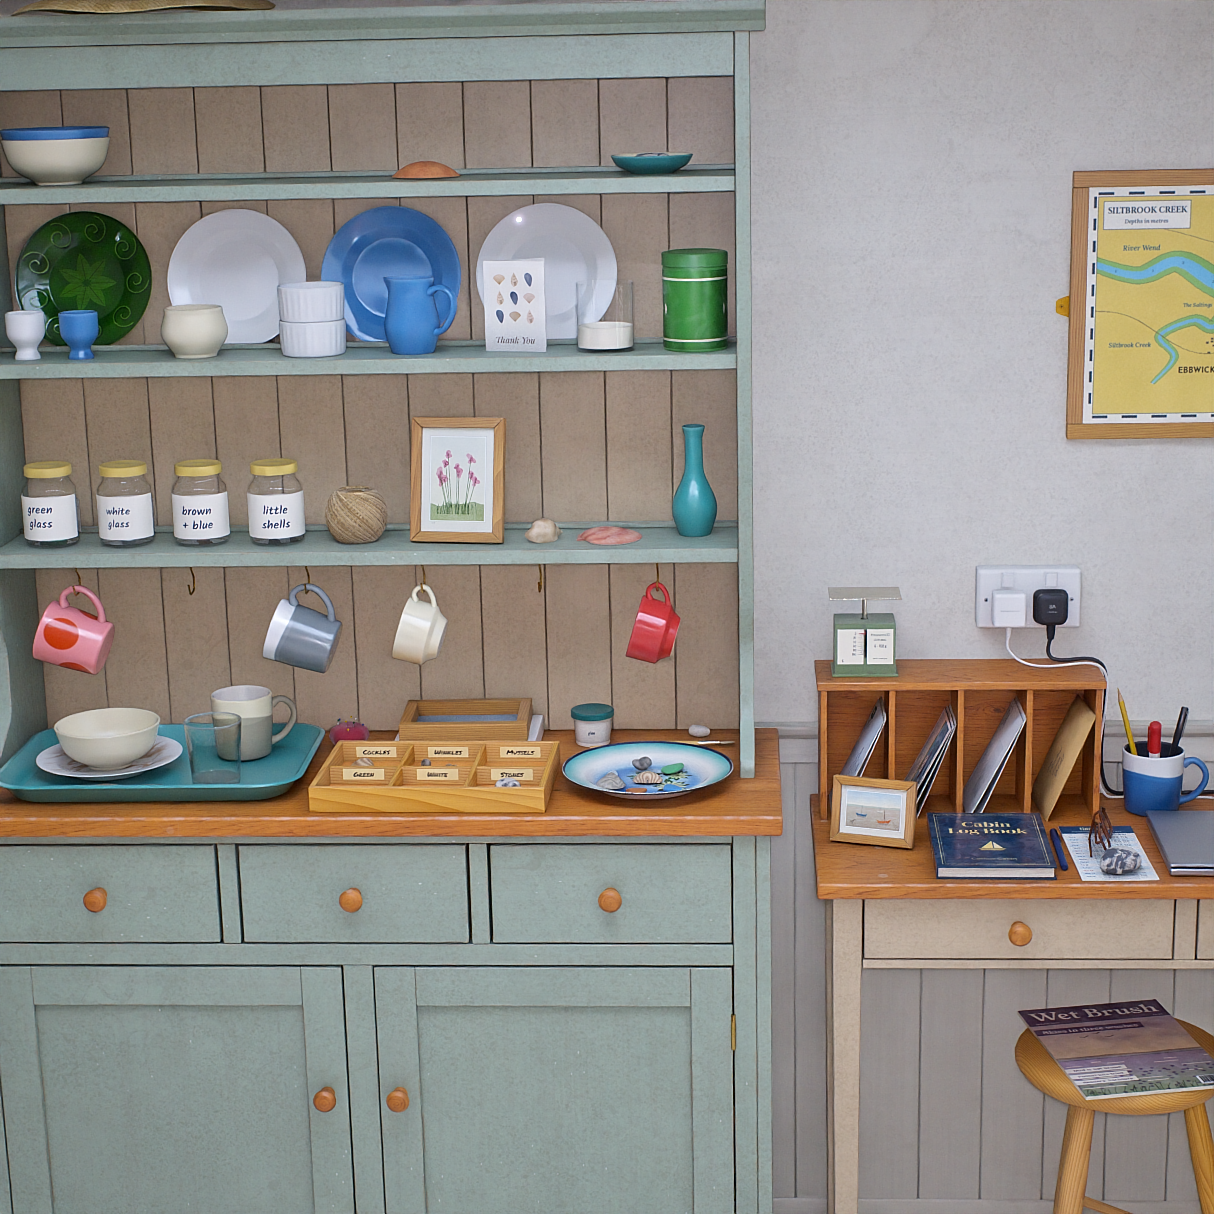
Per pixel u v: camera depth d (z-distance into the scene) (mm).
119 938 3070
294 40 2931
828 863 3070
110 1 2876
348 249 3175
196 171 3179
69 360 3093
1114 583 3287
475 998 3063
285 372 3050
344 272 3177
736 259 2973
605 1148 3114
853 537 3292
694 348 3031
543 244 3168
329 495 3281
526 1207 3142
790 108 3151
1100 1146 3492
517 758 3185
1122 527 3267
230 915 3054
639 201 3155
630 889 3012
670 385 3215
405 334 3055
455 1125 3118
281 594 3321
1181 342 3187
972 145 3150
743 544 3064
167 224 3200
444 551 3098
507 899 3025
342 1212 3151
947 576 3298
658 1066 3080
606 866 3006
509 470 3257
